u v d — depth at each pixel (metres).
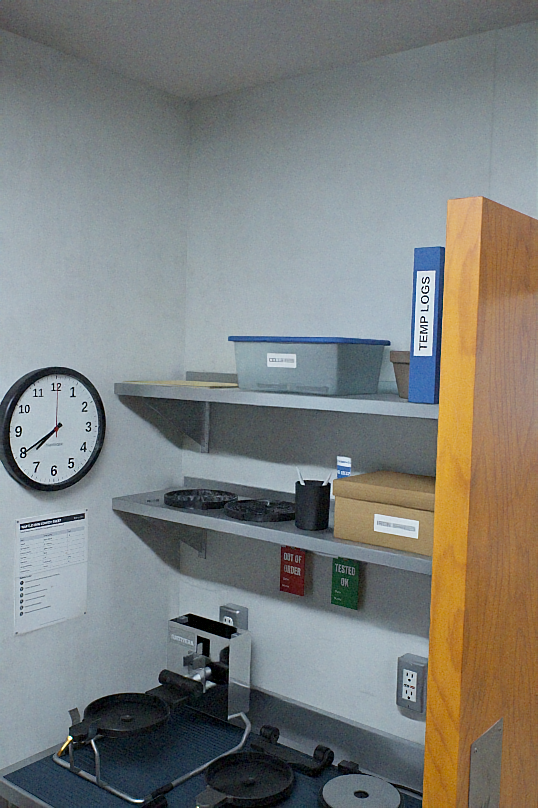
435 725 0.960
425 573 1.540
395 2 1.596
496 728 1.032
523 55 1.677
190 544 2.235
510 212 0.971
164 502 2.031
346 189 1.953
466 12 1.632
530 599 1.108
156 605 2.273
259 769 1.880
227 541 2.223
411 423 1.862
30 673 1.948
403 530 1.600
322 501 1.763
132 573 2.193
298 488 1.773
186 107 2.250
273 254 2.096
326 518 1.778
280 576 2.085
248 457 2.168
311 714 2.033
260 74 2.029
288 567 2.068
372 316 1.918
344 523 1.686
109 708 1.962
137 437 2.178
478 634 0.970
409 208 1.849
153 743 2.030
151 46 1.864
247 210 2.145
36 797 1.778
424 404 1.531
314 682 2.054
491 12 1.629
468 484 0.926
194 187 2.261
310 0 1.598
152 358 2.205
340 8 1.631
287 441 2.085
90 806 1.744
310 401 1.694
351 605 1.952
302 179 2.032
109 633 2.141
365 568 1.950
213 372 2.226
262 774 1.858
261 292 2.124
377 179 1.899
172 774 1.885
